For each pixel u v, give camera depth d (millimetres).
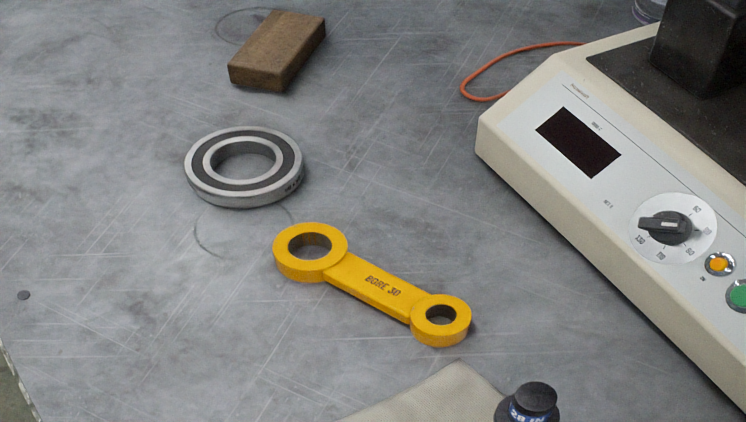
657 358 642
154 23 908
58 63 870
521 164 704
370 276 673
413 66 856
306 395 628
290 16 865
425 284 690
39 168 776
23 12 929
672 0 623
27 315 674
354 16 909
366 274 674
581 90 679
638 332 658
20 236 726
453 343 651
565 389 628
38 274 700
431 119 808
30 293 688
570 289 685
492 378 635
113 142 795
